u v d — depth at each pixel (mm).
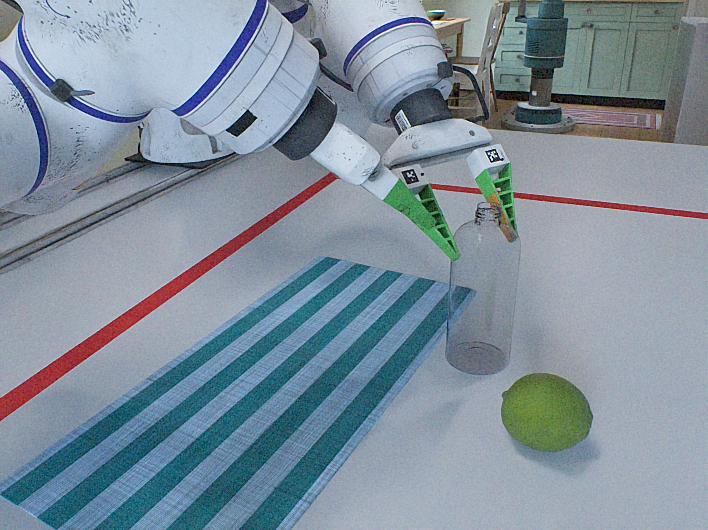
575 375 590
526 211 987
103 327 692
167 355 638
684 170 1164
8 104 359
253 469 486
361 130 779
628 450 497
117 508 453
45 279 806
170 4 350
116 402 567
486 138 602
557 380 486
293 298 740
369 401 560
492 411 546
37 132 377
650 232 899
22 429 537
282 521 439
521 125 4608
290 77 398
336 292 751
